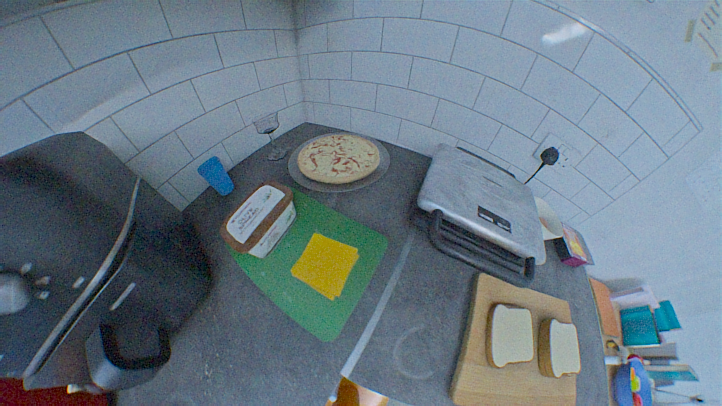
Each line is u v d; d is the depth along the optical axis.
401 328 0.183
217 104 0.267
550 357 0.087
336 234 0.272
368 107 0.467
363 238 0.271
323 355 0.150
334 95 0.482
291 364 0.133
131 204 0.076
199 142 0.266
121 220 0.055
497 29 0.155
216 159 0.282
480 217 0.210
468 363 0.127
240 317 0.161
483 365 0.121
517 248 0.181
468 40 0.204
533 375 0.088
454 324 0.182
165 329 0.079
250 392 0.091
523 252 0.176
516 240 0.184
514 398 0.074
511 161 0.343
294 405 0.093
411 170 0.427
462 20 0.177
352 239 0.269
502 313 0.162
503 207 0.224
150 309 0.066
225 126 0.321
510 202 0.232
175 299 0.100
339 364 0.143
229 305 0.168
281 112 0.490
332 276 0.218
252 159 0.427
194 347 0.104
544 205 0.302
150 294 0.069
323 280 0.213
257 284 0.195
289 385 0.112
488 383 0.101
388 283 0.230
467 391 0.099
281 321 0.173
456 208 0.221
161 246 0.099
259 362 0.124
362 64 0.361
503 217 0.211
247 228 0.193
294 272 0.215
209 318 0.143
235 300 0.176
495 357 0.119
